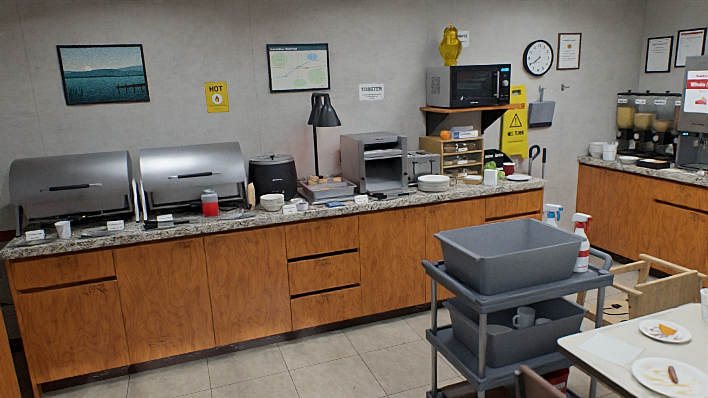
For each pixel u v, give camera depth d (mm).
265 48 3494
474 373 2051
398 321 3562
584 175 4632
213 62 3397
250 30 3435
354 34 3690
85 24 3096
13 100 3052
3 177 3120
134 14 3175
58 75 3104
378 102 3868
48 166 2831
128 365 3031
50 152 3179
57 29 3051
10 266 2635
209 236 2962
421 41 3883
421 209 3422
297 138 3709
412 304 3564
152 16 3212
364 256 3348
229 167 3107
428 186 3446
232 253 3032
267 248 3102
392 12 3753
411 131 4018
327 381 2894
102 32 3136
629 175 4167
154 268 2892
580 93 4517
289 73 3579
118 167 2922
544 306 2404
